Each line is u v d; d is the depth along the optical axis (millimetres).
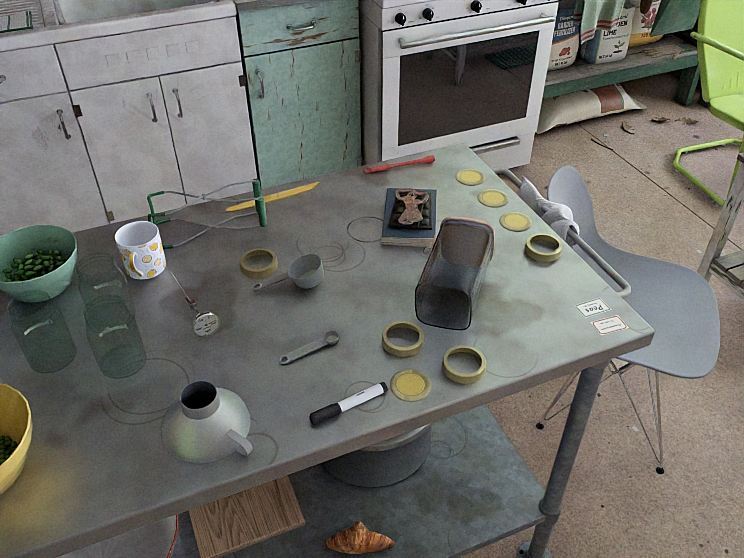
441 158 1687
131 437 1083
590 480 2054
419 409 1122
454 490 1742
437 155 1697
